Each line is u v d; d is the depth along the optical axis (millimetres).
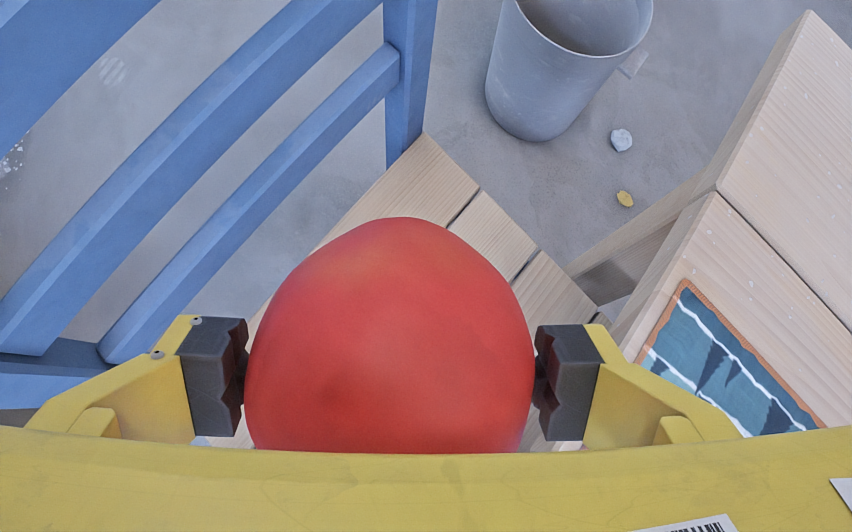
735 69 1175
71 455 52
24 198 975
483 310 91
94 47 171
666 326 247
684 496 52
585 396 96
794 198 269
